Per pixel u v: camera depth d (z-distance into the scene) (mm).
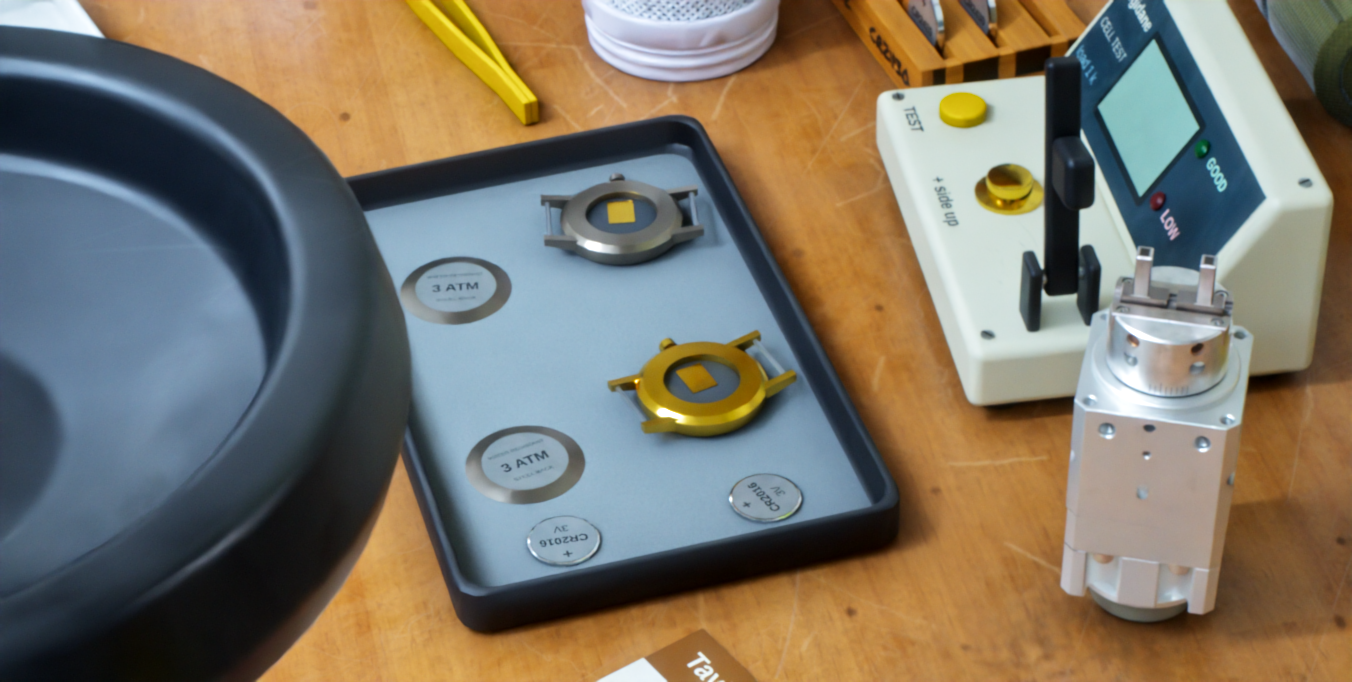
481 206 940
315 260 402
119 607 356
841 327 884
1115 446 734
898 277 899
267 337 416
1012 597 792
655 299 896
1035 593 792
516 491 835
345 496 381
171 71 441
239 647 369
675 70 985
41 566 396
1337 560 789
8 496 413
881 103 925
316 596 379
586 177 946
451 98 994
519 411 863
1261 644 769
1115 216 867
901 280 898
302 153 421
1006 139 901
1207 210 825
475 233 929
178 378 419
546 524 824
